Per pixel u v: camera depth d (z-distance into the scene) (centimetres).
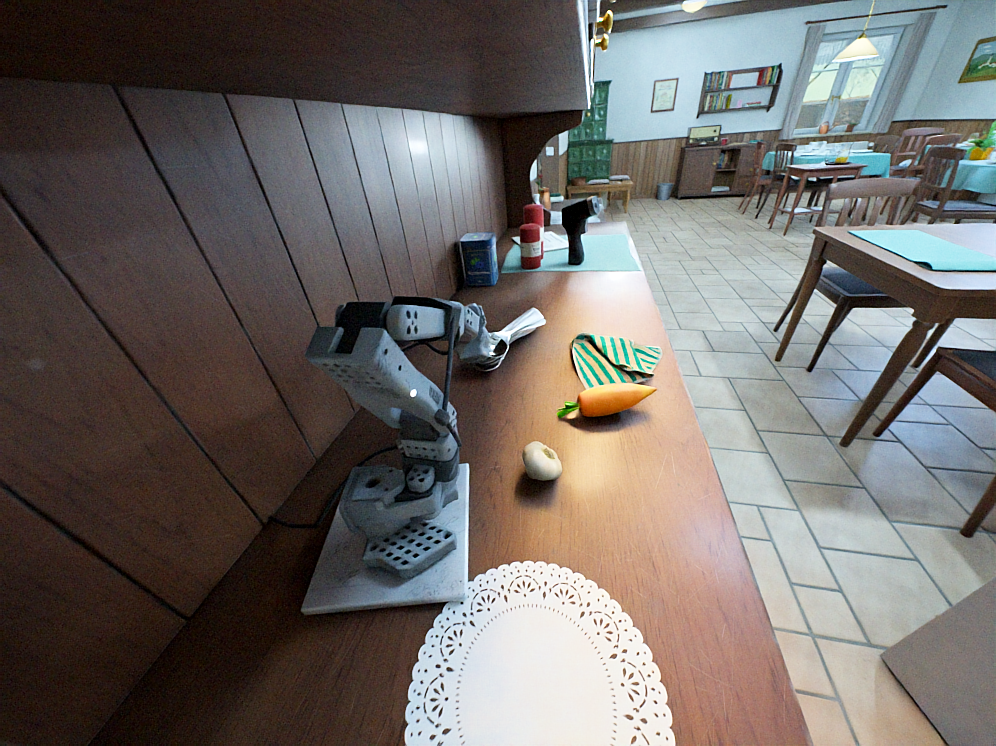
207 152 30.5
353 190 50.2
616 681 25.1
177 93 27.9
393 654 27.7
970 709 70.5
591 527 35.2
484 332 42.5
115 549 25.6
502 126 130.8
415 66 29.4
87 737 24.2
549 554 33.3
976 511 109.0
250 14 15.3
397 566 30.7
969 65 437.7
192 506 30.9
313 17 16.5
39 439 21.5
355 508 30.6
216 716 25.3
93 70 20.1
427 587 30.7
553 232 138.2
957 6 451.1
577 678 25.4
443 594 30.1
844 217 184.7
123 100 24.6
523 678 25.7
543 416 49.6
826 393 175.3
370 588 31.0
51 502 22.2
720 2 458.1
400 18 18.0
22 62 17.2
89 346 23.7
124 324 25.5
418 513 32.2
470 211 101.6
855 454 143.3
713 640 26.6
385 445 47.5
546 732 23.2
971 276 108.4
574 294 84.9
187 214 29.3
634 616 28.4
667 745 22.2
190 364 30.2
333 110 45.3
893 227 156.6
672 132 599.4
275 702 25.7
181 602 30.3
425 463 32.7
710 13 470.6
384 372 21.1
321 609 30.0
